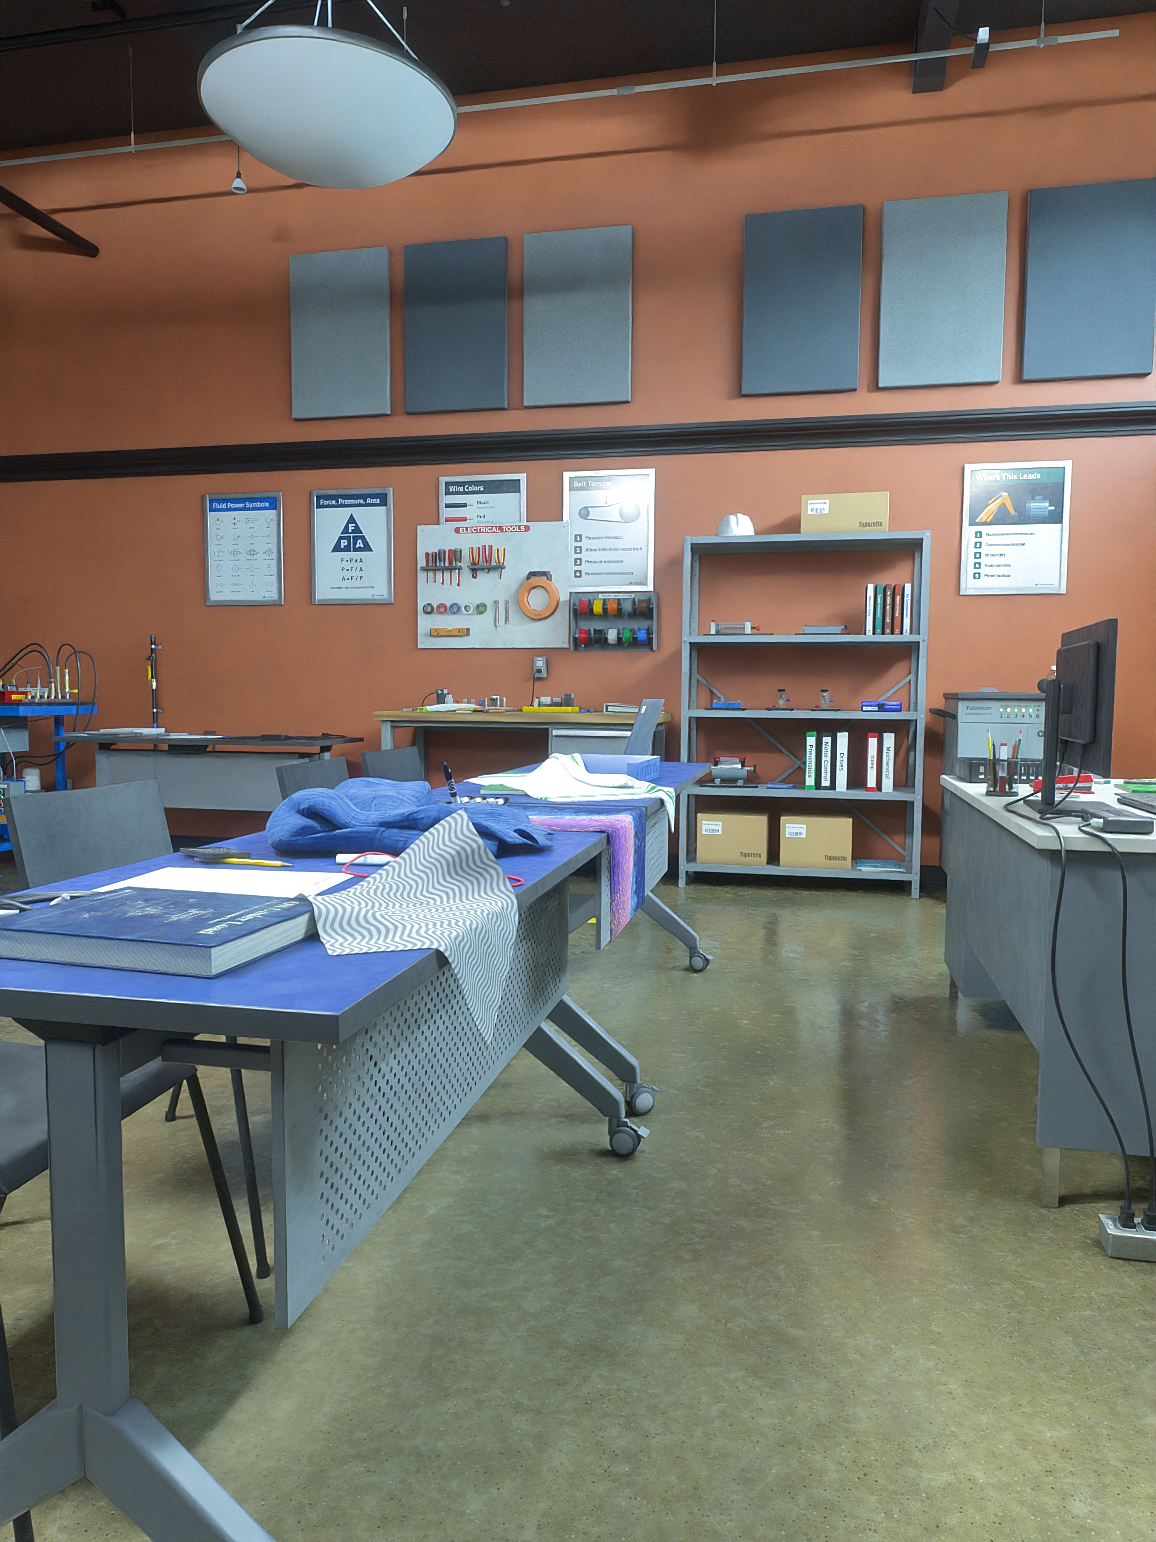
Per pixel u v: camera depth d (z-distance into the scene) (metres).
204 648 6.317
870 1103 2.541
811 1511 1.268
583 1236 1.908
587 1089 2.243
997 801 2.567
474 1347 1.581
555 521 5.796
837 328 5.354
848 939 4.255
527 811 2.175
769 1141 2.320
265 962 0.948
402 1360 1.549
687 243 5.528
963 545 5.341
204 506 6.228
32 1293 1.714
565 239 5.613
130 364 6.273
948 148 5.223
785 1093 2.601
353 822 1.564
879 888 5.391
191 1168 2.168
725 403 5.551
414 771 3.746
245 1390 1.480
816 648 5.550
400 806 1.693
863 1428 1.413
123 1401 0.979
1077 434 5.187
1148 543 5.170
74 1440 0.968
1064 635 2.563
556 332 5.663
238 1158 2.216
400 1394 1.474
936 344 5.260
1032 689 5.337
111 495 6.369
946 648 5.410
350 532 6.052
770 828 5.676
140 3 4.979
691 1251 1.859
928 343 5.267
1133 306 5.057
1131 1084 1.973
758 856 5.330
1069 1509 1.274
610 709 5.461
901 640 5.058
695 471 5.612
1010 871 2.355
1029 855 2.158
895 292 5.281
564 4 4.964
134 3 4.980
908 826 5.500
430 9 5.007
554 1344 1.590
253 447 6.047
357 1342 1.591
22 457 6.376
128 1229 1.920
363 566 6.051
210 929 0.947
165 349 6.217
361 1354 1.563
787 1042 2.984
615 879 1.906
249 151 3.904
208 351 6.159
